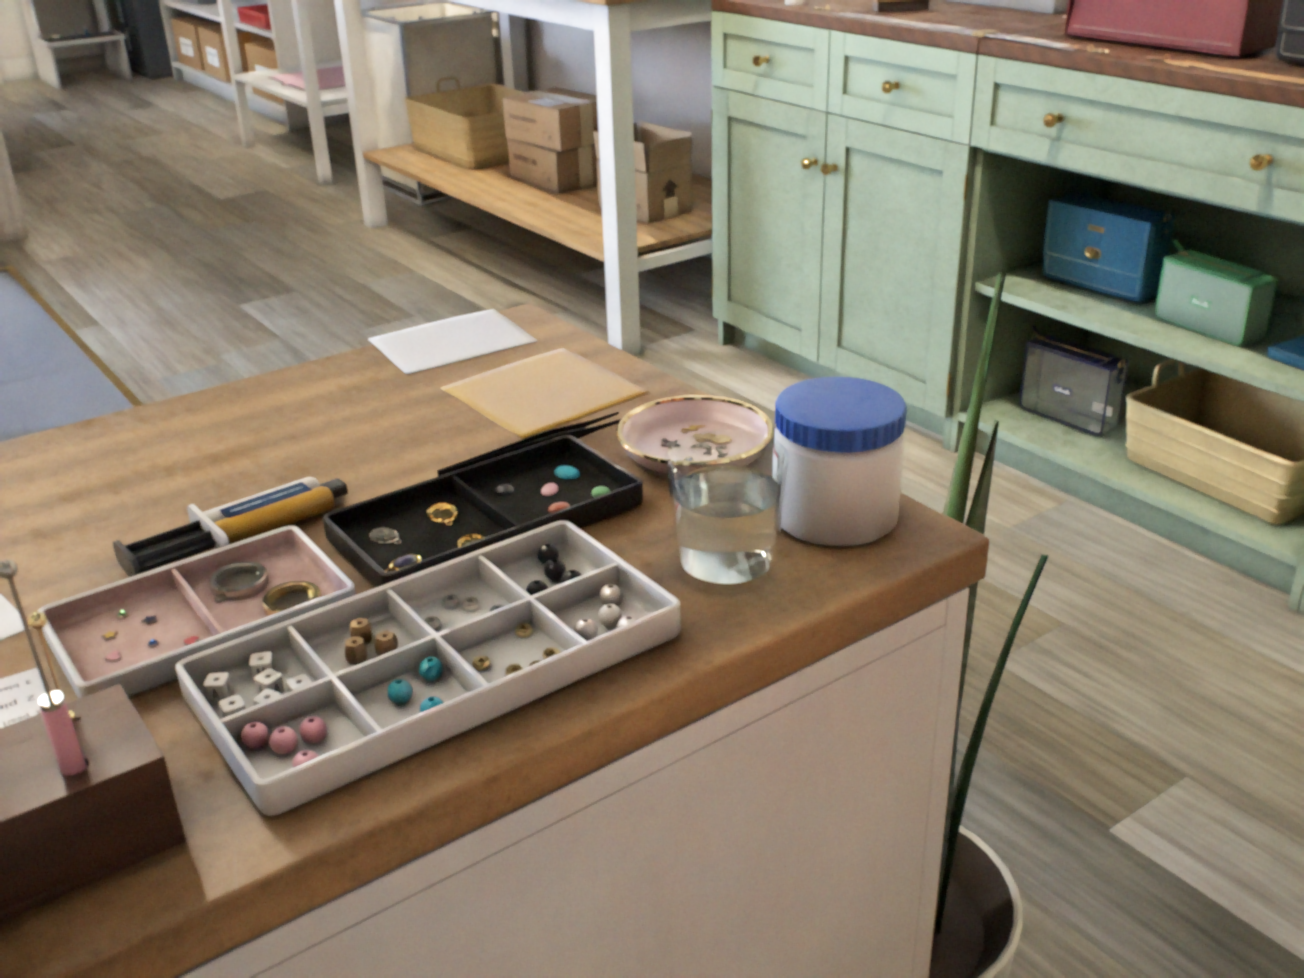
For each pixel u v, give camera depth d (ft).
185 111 20.178
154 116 19.910
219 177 16.535
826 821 2.417
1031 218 8.709
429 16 15.666
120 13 22.707
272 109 19.422
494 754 1.886
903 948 2.779
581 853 2.034
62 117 20.019
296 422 2.917
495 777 1.860
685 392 3.008
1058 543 8.056
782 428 2.333
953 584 2.377
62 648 2.064
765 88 9.555
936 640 2.412
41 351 11.365
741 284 10.533
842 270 9.498
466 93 14.236
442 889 1.880
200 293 12.610
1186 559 7.853
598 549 2.278
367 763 1.837
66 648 2.130
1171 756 6.274
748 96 9.736
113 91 21.760
